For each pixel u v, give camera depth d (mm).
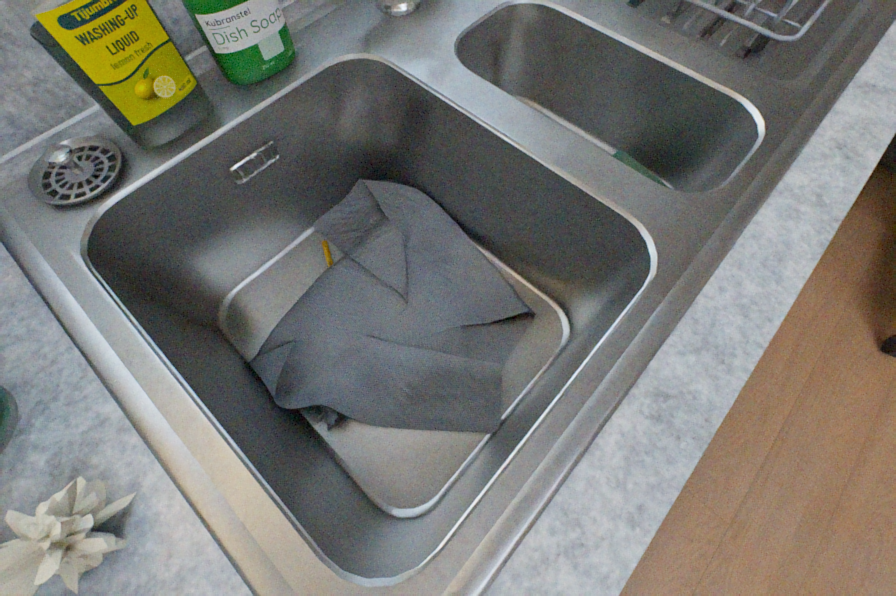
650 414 263
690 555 995
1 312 294
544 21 470
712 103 407
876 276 1327
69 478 247
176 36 397
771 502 1044
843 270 1337
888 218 1427
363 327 467
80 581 224
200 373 309
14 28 313
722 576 976
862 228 1409
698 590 964
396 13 439
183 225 397
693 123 431
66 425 260
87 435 257
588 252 391
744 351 281
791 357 1210
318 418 414
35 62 334
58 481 246
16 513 210
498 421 429
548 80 518
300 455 340
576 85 496
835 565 985
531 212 411
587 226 368
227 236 445
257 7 345
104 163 348
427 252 521
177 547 231
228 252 460
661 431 258
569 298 464
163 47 315
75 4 259
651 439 256
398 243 503
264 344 459
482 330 472
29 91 342
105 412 263
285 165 446
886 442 1107
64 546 206
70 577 209
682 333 286
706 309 294
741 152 388
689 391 269
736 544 1005
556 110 539
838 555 994
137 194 347
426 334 465
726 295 299
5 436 251
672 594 961
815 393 1164
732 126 403
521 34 488
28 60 330
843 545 1003
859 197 1467
